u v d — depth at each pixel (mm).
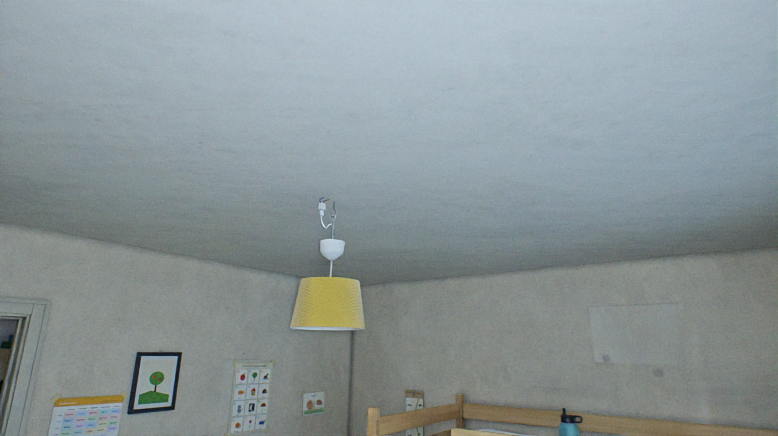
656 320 2461
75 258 2188
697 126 1070
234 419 2737
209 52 826
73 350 2126
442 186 1484
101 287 2261
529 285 2920
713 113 1011
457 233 2077
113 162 1326
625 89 924
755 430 2093
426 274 3212
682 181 1413
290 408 3090
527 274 2944
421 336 3312
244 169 1365
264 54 829
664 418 2344
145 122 1087
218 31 770
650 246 2279
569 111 1011
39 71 890
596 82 901
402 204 1673
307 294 1464
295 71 879
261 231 2089
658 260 2518
